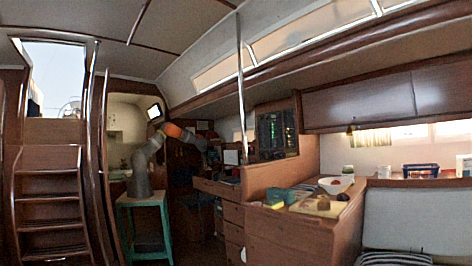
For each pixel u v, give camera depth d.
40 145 1.307
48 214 1.122
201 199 2.218
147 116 3.312
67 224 1.113
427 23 0.499
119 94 2.636
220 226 2.084
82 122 1.655
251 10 1.050
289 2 0.908
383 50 0.768
